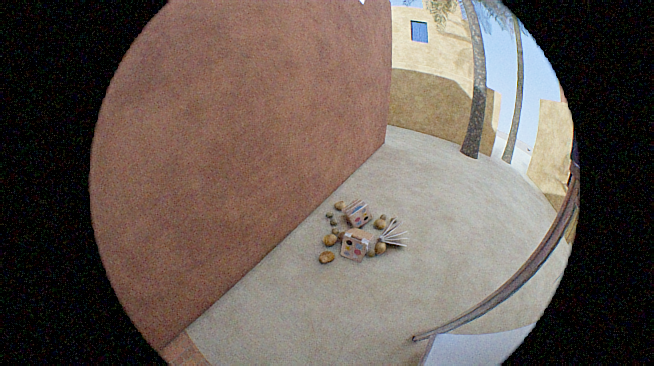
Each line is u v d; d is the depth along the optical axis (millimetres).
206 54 261
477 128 2505
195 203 414
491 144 3199
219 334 345
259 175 677
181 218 362
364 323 528
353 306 613
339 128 1219
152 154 228
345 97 1152
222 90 387
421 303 580
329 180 1322
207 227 473
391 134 3641
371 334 473
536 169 1962
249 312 516
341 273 784
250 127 557
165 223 298
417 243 951
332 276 766
